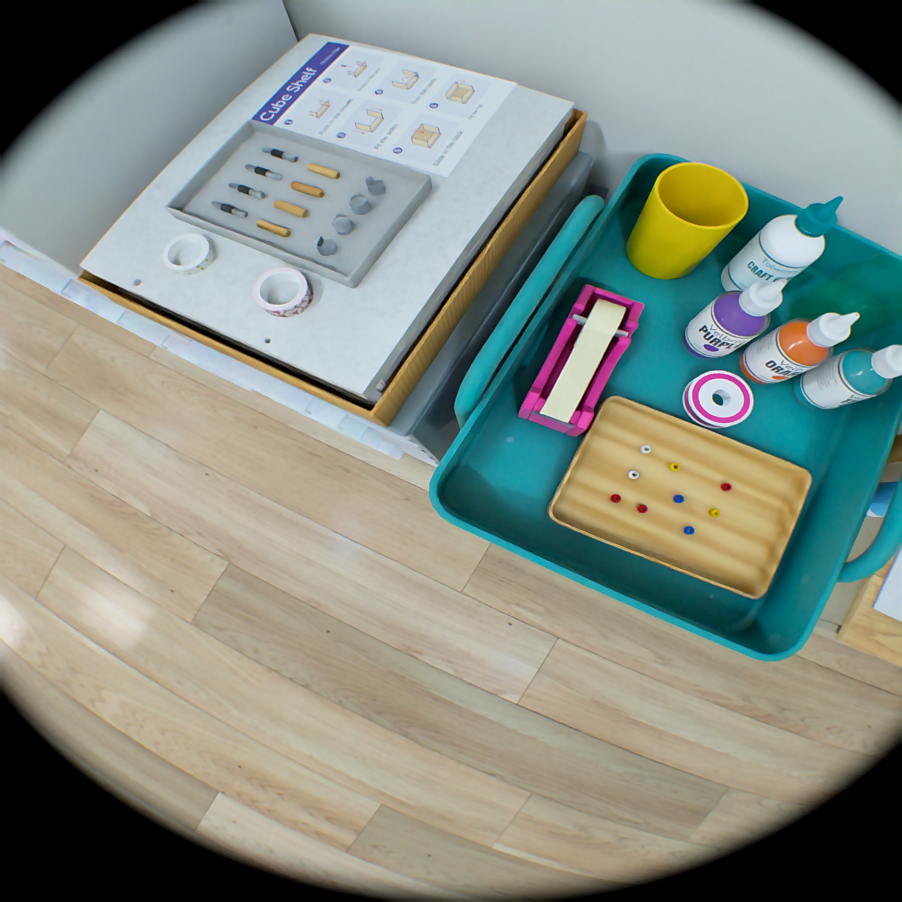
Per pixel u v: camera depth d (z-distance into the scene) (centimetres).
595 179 55.4
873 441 38.4
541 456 43.9
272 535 109.3
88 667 102.6
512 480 43.5
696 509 42.2
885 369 34.4
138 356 119.5
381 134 41.2
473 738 99.1
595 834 93.4
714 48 33.3
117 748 98.1
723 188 40.1
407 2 40.4
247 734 99.5
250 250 38.8
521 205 41.5
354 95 42.4
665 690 100.6
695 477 42.8
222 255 38.8
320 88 42.7
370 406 42.5
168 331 63.6
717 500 42.3
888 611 61.9
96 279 42.4
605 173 53.7
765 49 31.1
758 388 45.0
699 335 42.0
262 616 105.4
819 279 47.5
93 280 42.1
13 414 116.8
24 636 104.0
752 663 101.3
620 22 34.7
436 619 104.9
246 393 116.9
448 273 38.4
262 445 113.9
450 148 40.7
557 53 40.5
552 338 46.4
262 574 107.5
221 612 105.6
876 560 32.2
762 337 41.8
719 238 39.8
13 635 104.0
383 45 47.5
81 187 38.2
